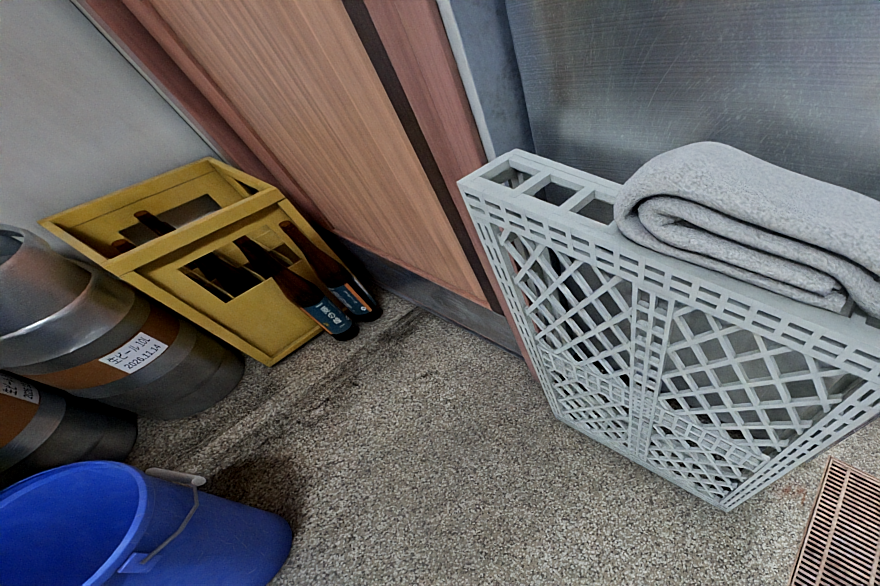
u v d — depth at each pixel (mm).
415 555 619
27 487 431
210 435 720
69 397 649
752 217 217
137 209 669
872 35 201
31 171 578
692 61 252
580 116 326
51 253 538
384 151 497
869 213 212
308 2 365
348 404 769
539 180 321
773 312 250
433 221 578
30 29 527
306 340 839
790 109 245
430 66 296
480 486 686
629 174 347
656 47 256
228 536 510
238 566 527
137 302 629
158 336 648
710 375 355
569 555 628
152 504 424
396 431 740
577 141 347
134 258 566
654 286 291
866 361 243
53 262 535
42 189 593
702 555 636
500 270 396
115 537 513
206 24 477
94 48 575
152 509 422
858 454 751
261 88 529
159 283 607
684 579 614
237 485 670
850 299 332
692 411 434
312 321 840
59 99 570
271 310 761
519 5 280
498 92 324
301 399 771
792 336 264
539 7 274
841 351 247
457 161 371
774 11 213
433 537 635
